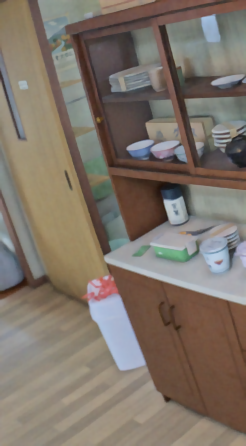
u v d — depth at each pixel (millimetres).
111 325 2687
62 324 3341
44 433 2307
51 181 3293
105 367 2807
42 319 3443
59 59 4207
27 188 3581
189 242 2080
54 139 3100
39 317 3475
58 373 2808
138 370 2735
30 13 2944
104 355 2925
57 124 3041
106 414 2407
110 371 2763
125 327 2707
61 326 3318
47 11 4147
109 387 2622
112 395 2552
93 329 3224
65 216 3313
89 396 2567
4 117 3495
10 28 3091
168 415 2337
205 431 2186
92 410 2450
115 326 2692
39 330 3306
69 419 2398
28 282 3980
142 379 2650
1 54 3260
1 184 3802
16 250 3919
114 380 2677
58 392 2632
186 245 2068
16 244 3874
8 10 3050
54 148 3133
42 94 3042
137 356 2753
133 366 2756
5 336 3284
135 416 2364
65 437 2265
